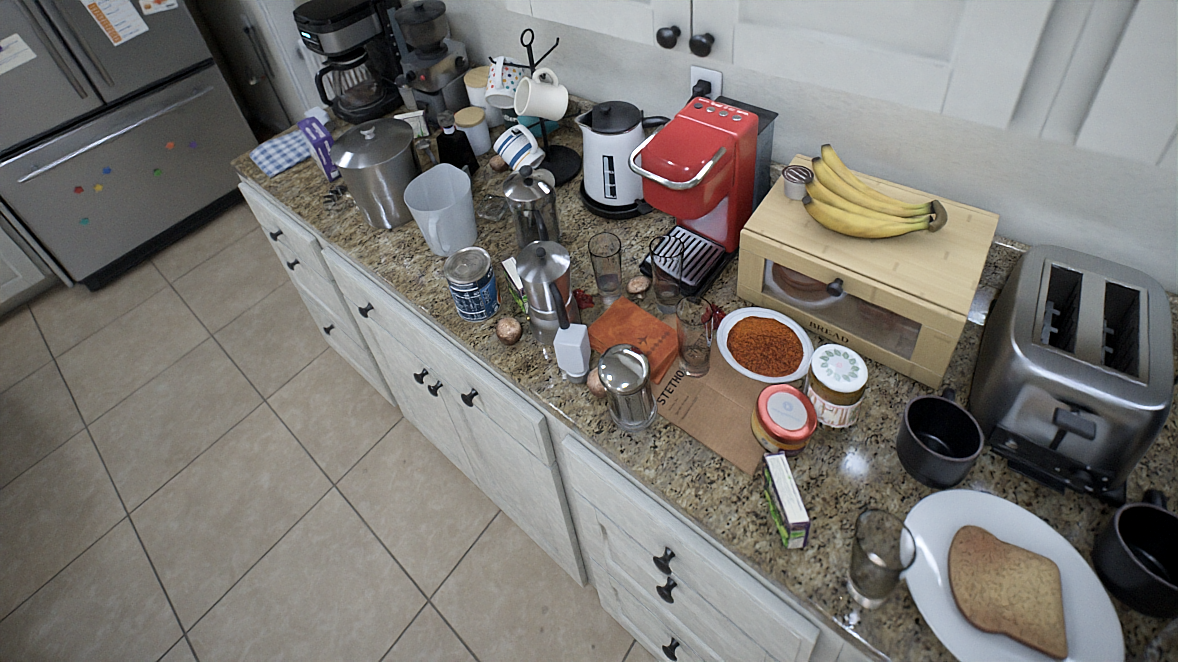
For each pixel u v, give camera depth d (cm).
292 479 184.7
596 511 104.0
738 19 73.9
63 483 194.1
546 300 99.6
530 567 156.7
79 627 159.8
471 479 164.8
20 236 252.7
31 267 257.1
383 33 170.1
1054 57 55.8
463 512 170.0
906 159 104.1
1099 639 64.9
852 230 92.9
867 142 107.3
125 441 203.4
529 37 155.6
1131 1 50.2
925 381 90.1
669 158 96.2
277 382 214.3
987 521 75.3
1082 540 73.1
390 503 174.8
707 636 99.1
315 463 187.9
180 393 216.2
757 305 106.1
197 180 281.3
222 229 290.4
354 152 128.6
